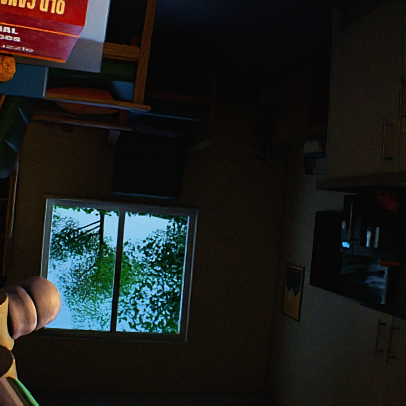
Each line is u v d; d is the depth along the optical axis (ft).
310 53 9.387
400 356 6.145
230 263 12.825
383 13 5.829
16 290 0.326
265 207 13.062
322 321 10.469
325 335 10.266
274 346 12.866
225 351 12.805
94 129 11.934
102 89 7.923
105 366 12.017
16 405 0.179
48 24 2.431
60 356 11.737
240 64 10.563
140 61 7.263
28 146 11.536
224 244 12.781
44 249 11.864
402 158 5.316
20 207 11.498
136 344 12.214
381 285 8.139
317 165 11.437
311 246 11.372
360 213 6.703
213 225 12.705
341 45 6.897
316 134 9.343
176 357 12.474
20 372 11.486
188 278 12.781
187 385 12.550
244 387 12.948
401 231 5.744
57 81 7.576
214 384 12.735
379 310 6.834
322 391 10.078
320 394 10.143
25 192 11.527
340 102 6.835
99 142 11.967
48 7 2.360
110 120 12.031
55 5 2.375
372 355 6.778
